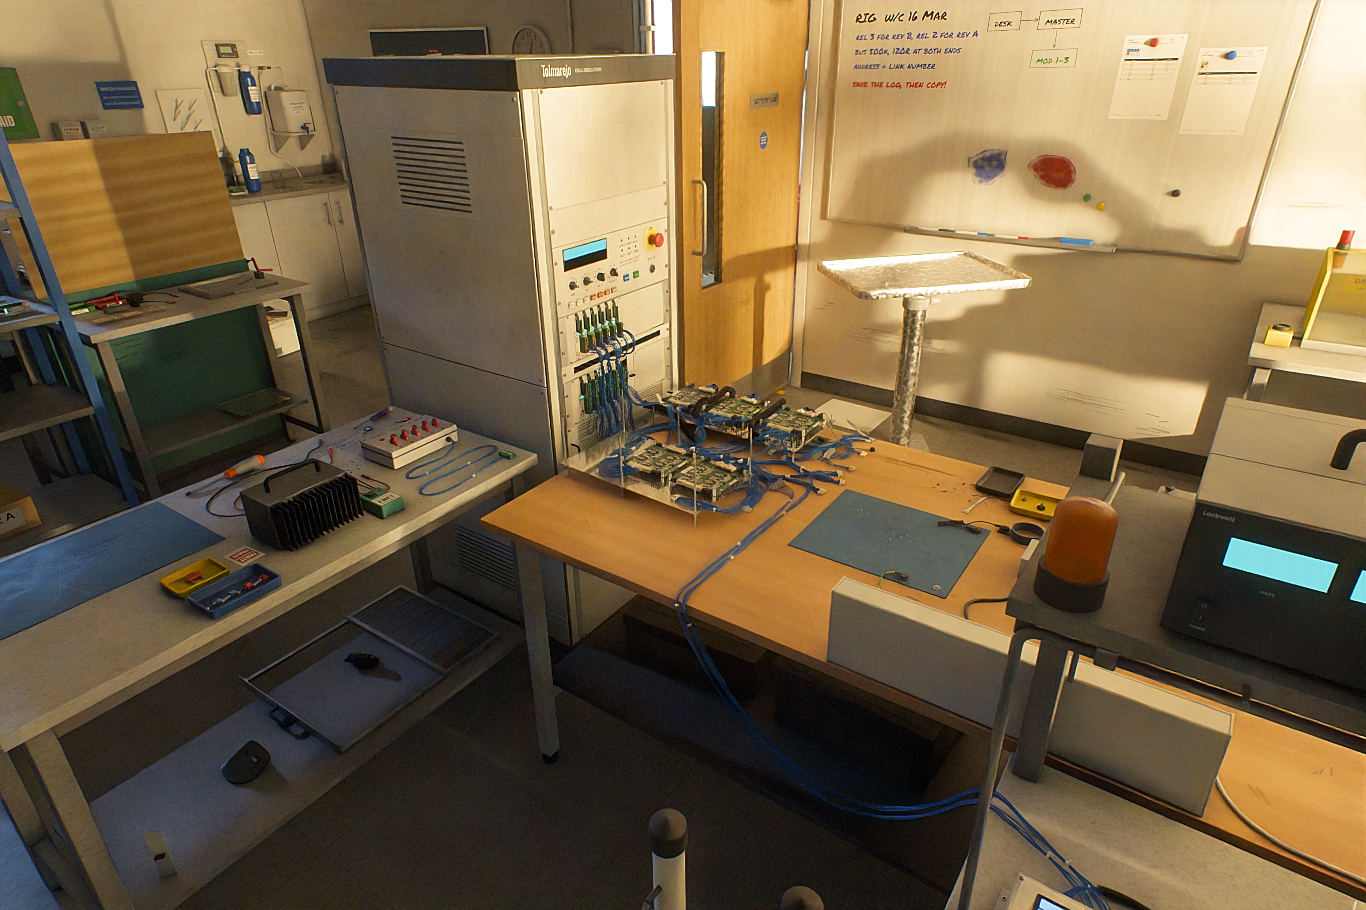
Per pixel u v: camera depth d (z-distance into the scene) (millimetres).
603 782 2211
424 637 2369
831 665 1434
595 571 1719
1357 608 632
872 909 1883
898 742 1812
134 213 3429
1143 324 3598
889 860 1697
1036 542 1675
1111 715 1169
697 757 1944
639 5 4474
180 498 2004
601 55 2092
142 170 3416
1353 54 2926
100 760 2320
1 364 3515
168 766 1984
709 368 3983
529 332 2089
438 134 2016
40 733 1395
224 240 3741
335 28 5856
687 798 2160
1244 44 3064
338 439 2292
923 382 4280
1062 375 3869
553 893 1928
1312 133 3060
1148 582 796
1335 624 645
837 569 1692
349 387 4819
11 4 4695
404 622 2432
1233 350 3446
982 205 3779
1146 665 734
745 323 4165
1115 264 3573
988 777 873
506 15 4953
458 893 1934
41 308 2947
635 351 2406
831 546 1765
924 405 4321
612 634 2341
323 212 5834
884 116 3883
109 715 2474
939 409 4281
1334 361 2713
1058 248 3678
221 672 2631
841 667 1427
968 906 965
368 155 2196
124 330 3071
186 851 1775
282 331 5273
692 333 3781
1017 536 1768
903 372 3486
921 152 3847
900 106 3826
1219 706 1338
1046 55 3424
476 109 1911
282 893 1945
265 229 5532
